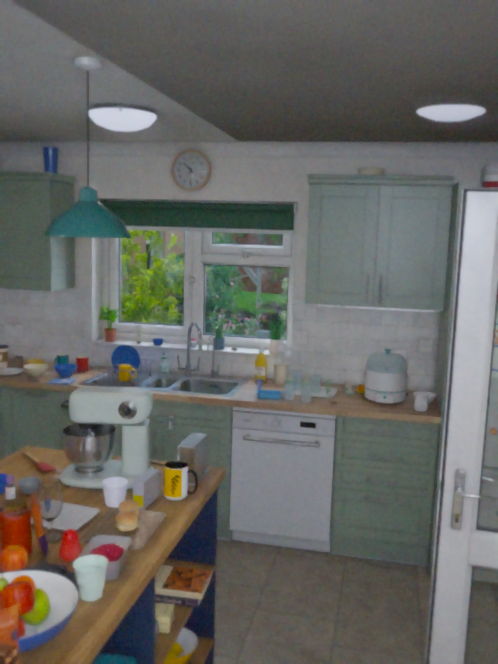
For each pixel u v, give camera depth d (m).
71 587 1.564
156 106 3.033
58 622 1.411
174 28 1.662
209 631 2.741
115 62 2.016
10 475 2.273
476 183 3.891
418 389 4.127
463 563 2.216
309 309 4.204
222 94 2.436
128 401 2.394
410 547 3.759
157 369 4.488
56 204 4.222
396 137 3.333
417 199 3.677
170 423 3.867
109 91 2.734
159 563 1.914
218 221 4.342
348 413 3.622
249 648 2.956
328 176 3.727
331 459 3.708
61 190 4.273
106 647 2.015
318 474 3.737
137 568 1.839
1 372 4.248
